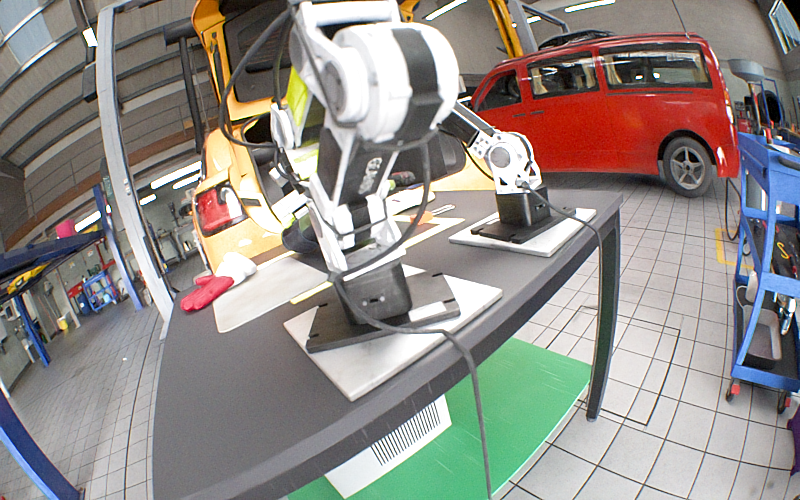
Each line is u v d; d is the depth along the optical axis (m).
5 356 2.159
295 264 0.741
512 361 1.002
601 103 2.670
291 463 0.230
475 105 4.235
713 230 1.542
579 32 4.943
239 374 0.356
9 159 3.019
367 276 0.345
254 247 1.198
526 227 0.508
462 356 0.340
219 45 1.112
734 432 0.409
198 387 0.343
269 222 1.223
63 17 1.450
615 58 3.101
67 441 1.115
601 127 2.825
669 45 1.614
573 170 3.440
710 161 1.837
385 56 0.145
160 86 6.635
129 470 0.986
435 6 7.954
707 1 2.265
